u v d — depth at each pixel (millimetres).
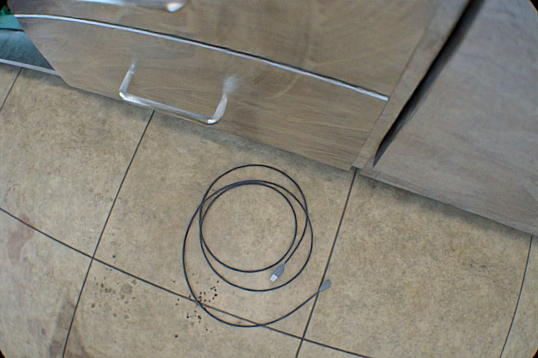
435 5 237
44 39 487
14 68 814
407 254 684
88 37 449
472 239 688
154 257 690
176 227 705
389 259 683
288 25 320
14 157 748
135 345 647
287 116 492
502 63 255
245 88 458
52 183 731
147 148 746
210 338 651
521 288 657
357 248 690
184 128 756
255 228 702
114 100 776
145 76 515
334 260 685
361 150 557
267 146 743
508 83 273
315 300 667
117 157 742
